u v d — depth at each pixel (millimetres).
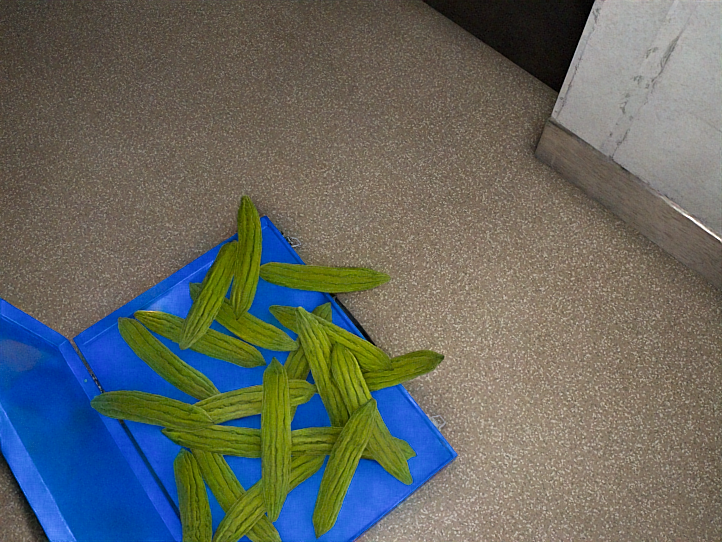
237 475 948
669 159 970
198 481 899
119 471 865
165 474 947
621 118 987
